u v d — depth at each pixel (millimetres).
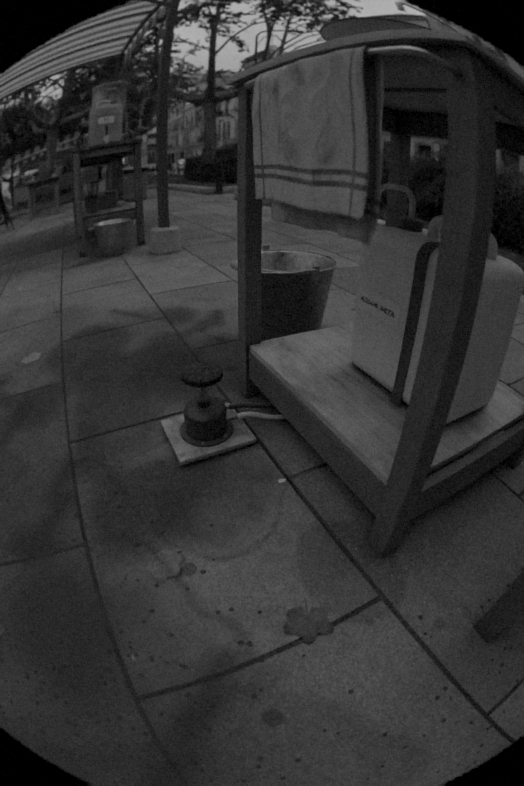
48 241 3181
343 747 335
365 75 285
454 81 241
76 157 1980
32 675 376
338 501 715
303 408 742
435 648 456
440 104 550
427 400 439
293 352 881
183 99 9356
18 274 2183
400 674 428
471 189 297
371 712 381
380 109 294
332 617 518
